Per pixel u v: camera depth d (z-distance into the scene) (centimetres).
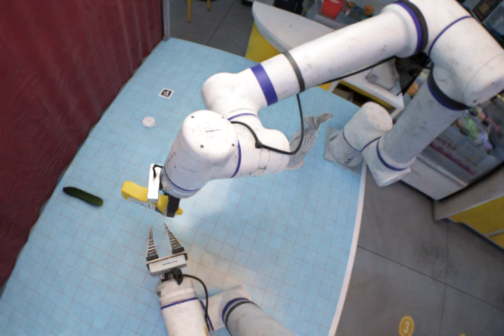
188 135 37.3
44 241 93.0
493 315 141.2
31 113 71.0
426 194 180.4
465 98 30.7
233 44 236.8
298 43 119.7
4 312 82.9
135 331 83.1
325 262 91.5
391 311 150.4
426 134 50.0
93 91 99.0
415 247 166.8
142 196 70.1
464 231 171.4
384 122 79.9
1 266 81.3
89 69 89.0
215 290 88.3
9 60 53.5
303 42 120.4
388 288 156.4
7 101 59.7
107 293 87.3
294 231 95.7
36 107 72.0
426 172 153.4
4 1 42.2
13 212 80.1
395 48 36.9
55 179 99.9
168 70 123.2
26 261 90.1
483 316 142.1
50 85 73.8
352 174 104.8
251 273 90.4
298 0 231.3
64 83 80.4
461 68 28.5
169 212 61.0
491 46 22.4
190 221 96.6
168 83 119.8
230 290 70.4
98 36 83.3
